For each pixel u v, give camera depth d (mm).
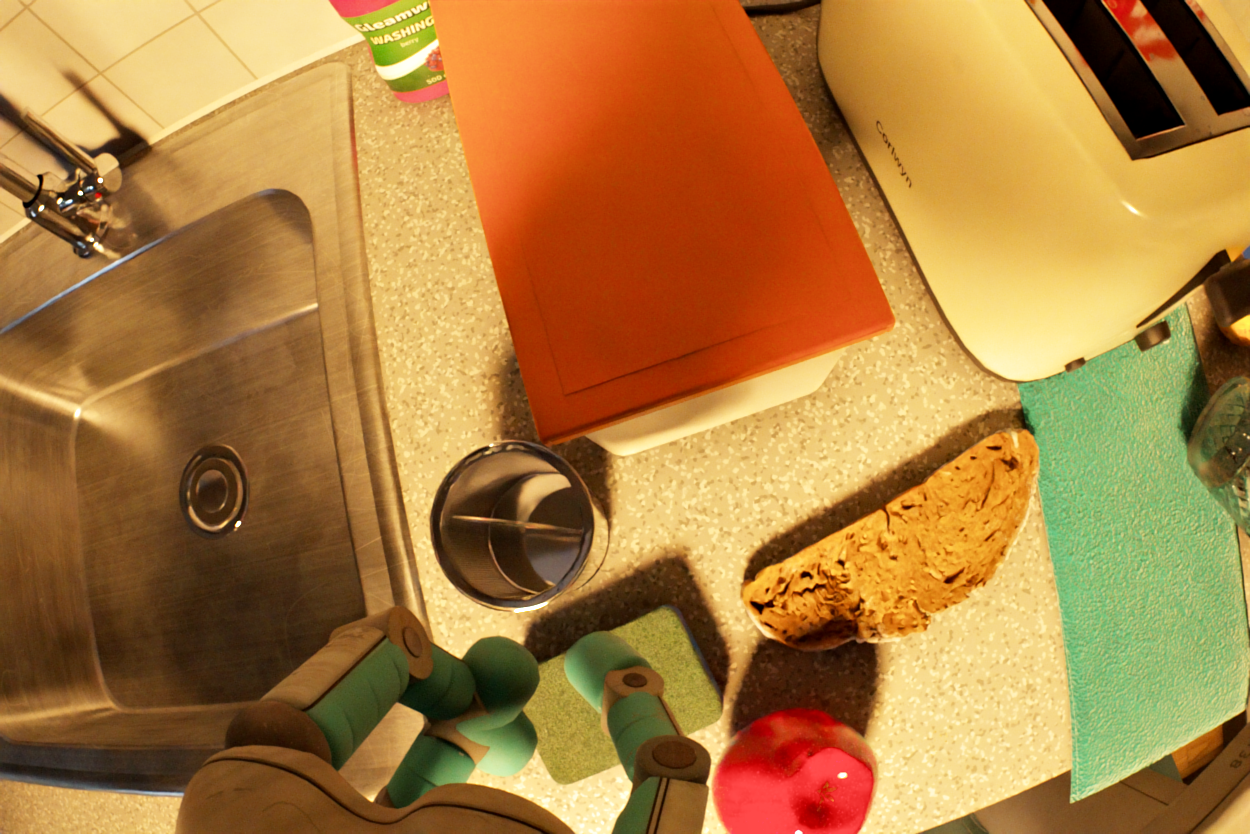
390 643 180
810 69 453
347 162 481
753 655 376
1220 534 342
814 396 404
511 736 221
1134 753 320
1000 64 240
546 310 296
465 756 214
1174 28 244
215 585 606
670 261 294
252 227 523
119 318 570
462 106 328
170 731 466
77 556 632
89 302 531
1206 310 377
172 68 465
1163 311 292
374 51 431
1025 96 234
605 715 234
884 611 359
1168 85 219
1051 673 346
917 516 365
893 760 350
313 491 613
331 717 140
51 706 512
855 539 367
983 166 282
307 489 614
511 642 226
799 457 397
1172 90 218
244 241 536
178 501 632
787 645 360
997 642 356
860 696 362
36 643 531
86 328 564
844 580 367
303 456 622
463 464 346
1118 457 365
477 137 322
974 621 362
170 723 511
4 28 340
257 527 613
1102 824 490
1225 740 995
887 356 403
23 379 590
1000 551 353
